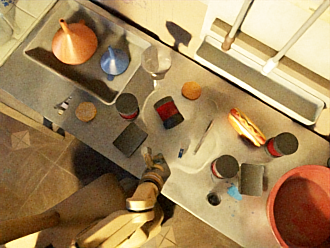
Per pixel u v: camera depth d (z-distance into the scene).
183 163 0.835
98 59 0.902
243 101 0.886
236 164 0.749
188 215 1.636
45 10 0.953
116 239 0.511
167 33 0.872
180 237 1.606
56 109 0.862
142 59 0.722
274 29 0.578
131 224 0.528
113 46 0.914
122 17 0.950
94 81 0.884
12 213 1.610
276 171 0.837
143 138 0.828
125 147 0.823
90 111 0.852
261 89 0.722
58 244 0.858
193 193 0.815
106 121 0.858
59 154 1.697
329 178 0.762
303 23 0.522
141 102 0.876
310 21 0.455
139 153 0.838
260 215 0.806
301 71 0.620
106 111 0.866
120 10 0.915
